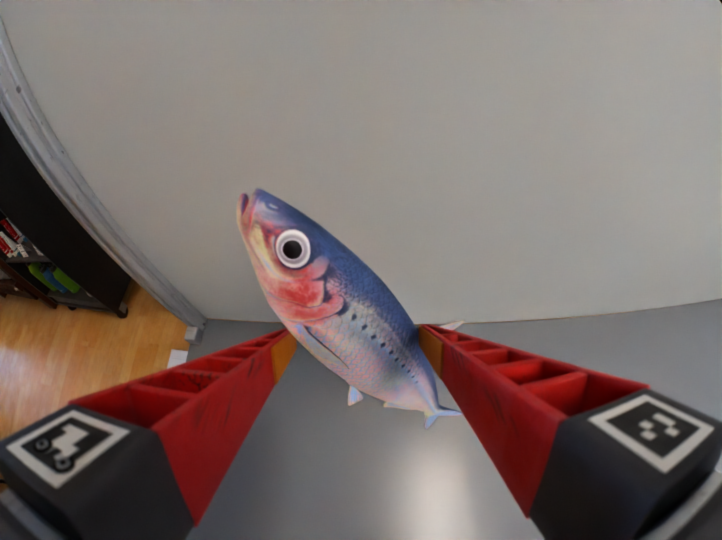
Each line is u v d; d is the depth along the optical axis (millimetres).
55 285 864
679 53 53
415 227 199
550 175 149
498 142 135
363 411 293
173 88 106
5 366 829
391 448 269
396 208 184
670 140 101
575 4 62
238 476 246
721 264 213
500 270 244
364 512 229
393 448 269
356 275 107
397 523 221
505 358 80
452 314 327
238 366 73
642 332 322
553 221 185
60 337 1001
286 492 240
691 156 103
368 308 114
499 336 338
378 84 114
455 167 153
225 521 213
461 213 185
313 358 328
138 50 83
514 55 93
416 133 136
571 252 216
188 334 323
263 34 91
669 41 52
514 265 237
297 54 100
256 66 104
